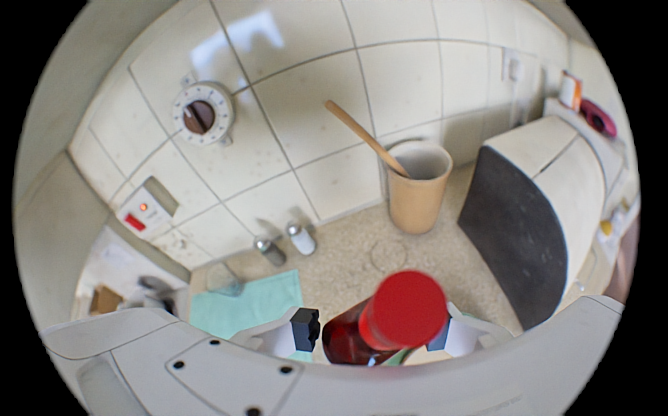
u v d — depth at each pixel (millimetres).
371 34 179
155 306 316
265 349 54
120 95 127
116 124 151
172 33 110
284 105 234
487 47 181
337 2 141
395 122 287
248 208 347
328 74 215
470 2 116
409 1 138
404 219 308
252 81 198
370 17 160
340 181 353
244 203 336
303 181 334
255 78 197
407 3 141
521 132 169
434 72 227
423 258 294
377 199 409
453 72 226
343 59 203
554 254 93
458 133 324
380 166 348
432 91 252
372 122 282
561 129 136
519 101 262
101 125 133
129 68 110
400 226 333
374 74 224
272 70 196
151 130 190
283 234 422
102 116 126
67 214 106
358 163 332
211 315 329
